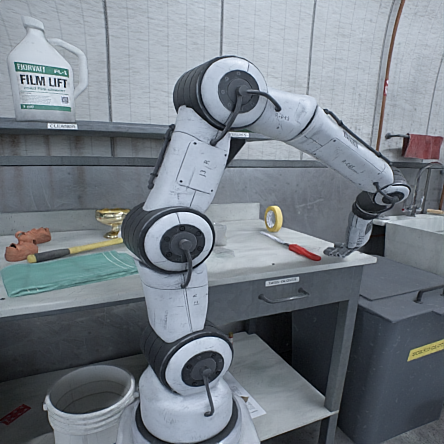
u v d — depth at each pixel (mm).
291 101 512
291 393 1237
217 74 425
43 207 1176
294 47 1392
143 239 442
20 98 831
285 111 511
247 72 441
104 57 1123
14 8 1006
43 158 1132
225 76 428
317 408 1160
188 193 466
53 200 1183
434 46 1698
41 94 841
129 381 958
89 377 998
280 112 508
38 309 624
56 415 804
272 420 1103
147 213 460
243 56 1316
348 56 1510
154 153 1280
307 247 1060
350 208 1770
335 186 1687
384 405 1193
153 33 1163
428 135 1744
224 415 568
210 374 535
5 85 1034
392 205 701
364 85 1590
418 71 1704
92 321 1364
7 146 1081
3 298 638
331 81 1510
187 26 1201
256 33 1311
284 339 1837
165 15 1162
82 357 1388
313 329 1387
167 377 508
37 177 1142
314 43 1424
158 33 1169
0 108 1045
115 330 1416
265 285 853
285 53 1384
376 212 749
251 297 845
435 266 1511
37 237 1027
